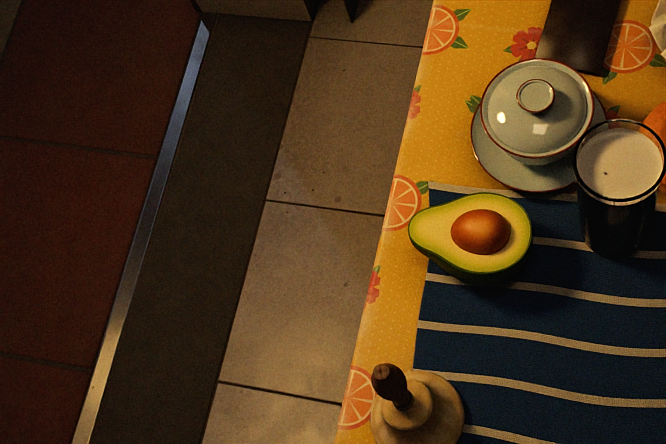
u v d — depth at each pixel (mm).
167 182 1989
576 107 979
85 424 1849
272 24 2066
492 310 997
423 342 999
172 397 1835
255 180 1953
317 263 1870
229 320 1865
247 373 1824
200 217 1948
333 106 1975
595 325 974
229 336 1856
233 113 2012
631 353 958
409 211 1050
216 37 2081
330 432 1759
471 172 1052
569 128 974
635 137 894
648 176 880
